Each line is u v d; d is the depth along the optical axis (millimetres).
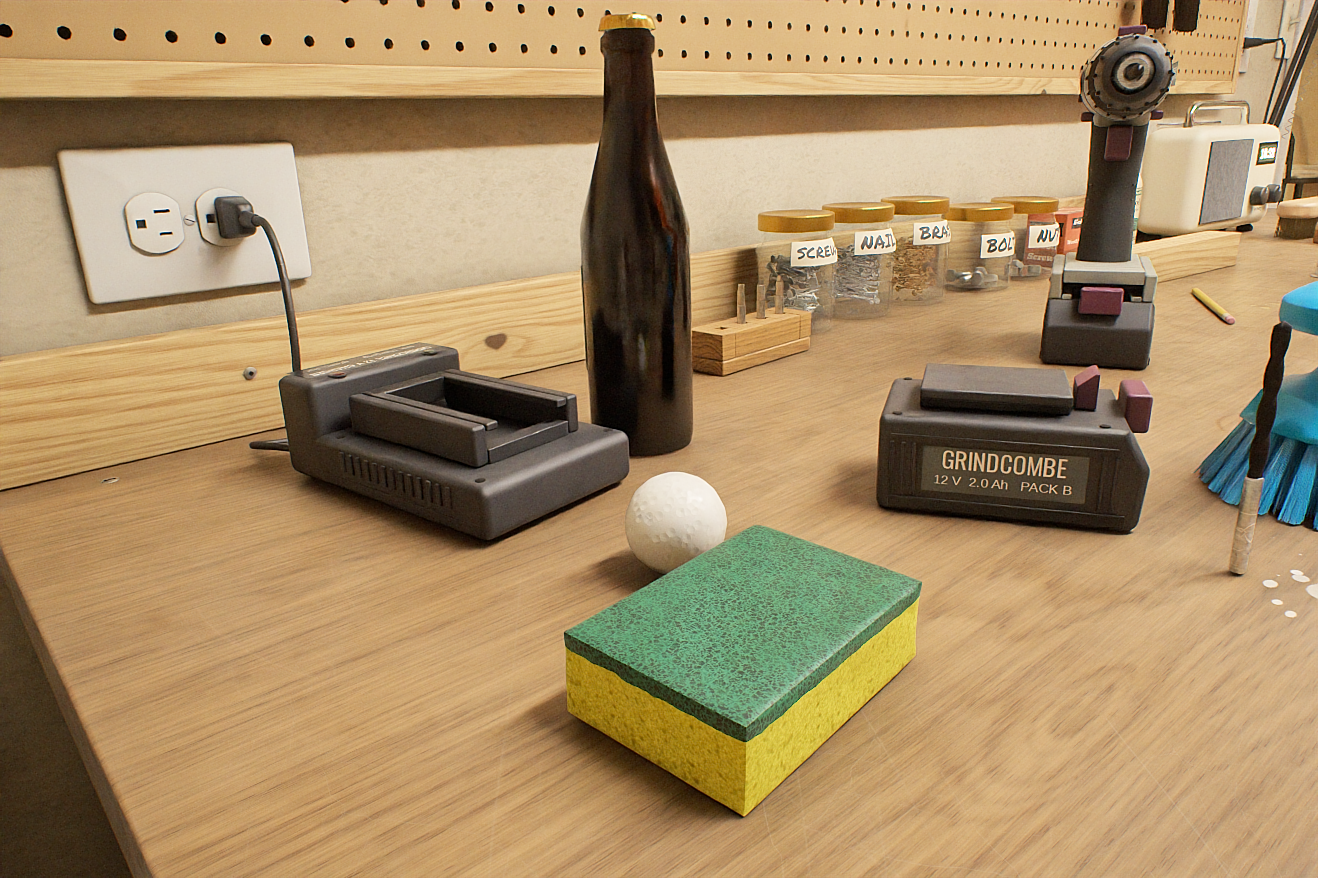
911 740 276
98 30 477
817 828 243
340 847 241
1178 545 394
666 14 714
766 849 236
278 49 536
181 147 533
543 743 280
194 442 560
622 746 277
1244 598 350
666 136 775
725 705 244
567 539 419
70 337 523
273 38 533
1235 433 455
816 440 539
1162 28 1278
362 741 284
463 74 612
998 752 269
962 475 420
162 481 508
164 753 281
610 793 258
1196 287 967
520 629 344
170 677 321
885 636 290
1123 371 662
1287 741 270
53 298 513
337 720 294
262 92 533
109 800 281
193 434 558
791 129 873
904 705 292
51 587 389
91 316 527
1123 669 307
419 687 310
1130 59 554
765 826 244
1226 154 1256
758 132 845
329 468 478
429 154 640
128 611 367
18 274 500
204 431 562
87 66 475
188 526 447
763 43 788
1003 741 274
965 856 232
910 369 686
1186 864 227
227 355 561
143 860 241
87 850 592
